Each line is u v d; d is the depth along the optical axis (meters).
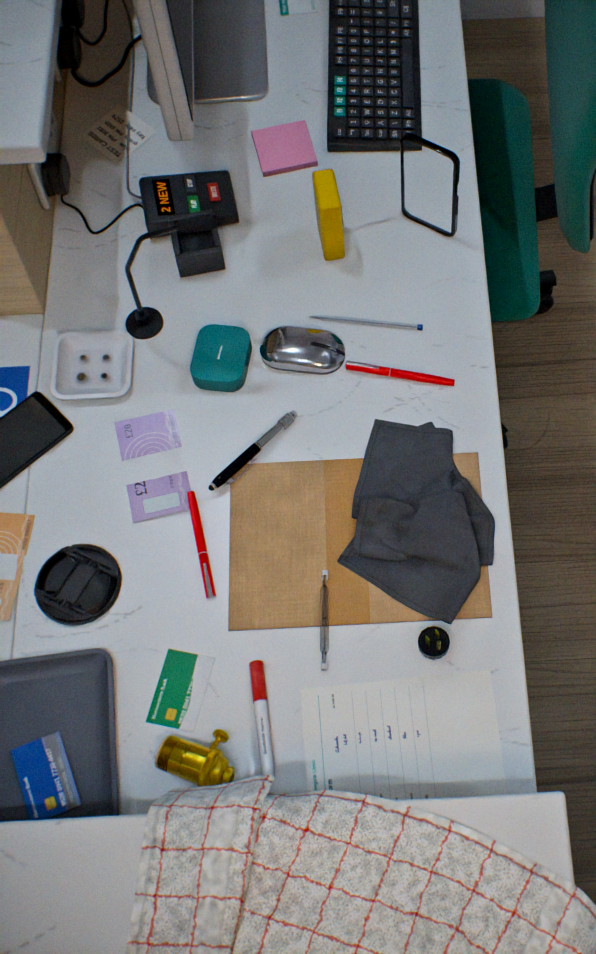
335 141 1.840
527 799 1.266
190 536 1.573
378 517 1.562
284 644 1.509
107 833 1.252
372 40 1.931
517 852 1.239
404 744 1.453
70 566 1.547
